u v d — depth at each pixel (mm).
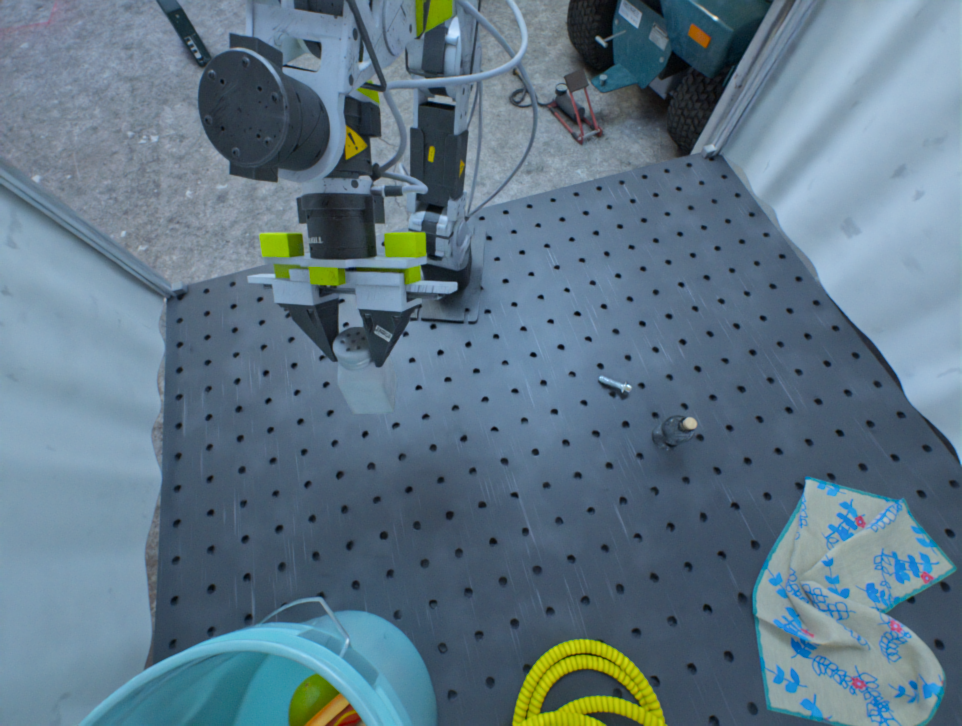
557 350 728
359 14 264
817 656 538
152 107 2150
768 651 542
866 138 633
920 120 565
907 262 618
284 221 1800
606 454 652
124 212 1867
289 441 686
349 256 342
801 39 680
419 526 635
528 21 2290
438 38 472
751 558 585
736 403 674
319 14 267
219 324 783
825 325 721
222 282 822
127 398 657
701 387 688
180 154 2001
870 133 627
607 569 588
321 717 466
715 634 552
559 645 548
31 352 529
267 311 790
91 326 629
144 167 1977
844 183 676
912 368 657
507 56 2178
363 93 346
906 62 571
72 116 2146
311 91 274
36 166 2009
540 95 2043
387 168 367
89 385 597
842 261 712
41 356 540
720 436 654
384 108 2062
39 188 577
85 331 620
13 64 2343
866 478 620
